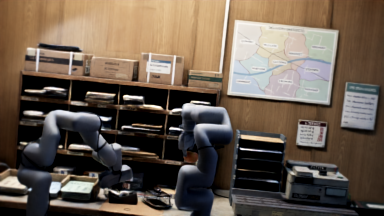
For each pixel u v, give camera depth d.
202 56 3.290
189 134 2.728
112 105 3.024
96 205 2.725
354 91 3.299
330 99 3.313
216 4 3.263
